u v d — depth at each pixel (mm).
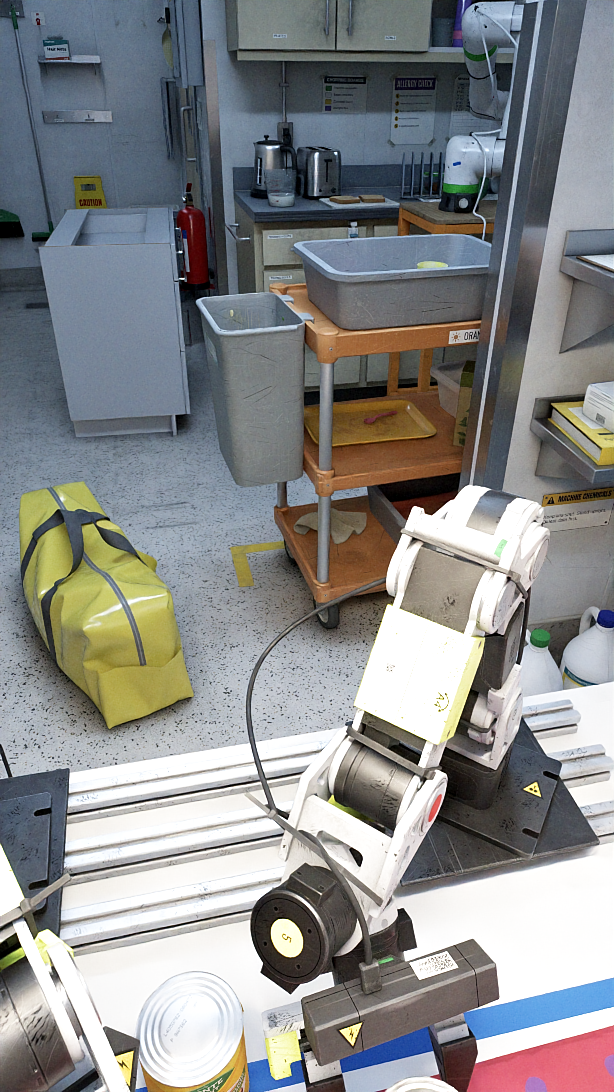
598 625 1780
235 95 3241
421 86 3385
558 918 683
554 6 1190
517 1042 596
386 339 1645
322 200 3136
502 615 494
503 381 1538
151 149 5114
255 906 463
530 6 1257
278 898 454
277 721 1861
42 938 391
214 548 2526
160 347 3066
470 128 3530
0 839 698
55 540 2000
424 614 500
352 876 458
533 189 1333
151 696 1831
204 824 731
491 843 707
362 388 3570
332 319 1733
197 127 3711
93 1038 319
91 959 649
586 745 858
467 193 2723
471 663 494
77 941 637
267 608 2249
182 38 3136
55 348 4298
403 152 3290
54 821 726
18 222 5133
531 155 1310
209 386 3802
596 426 1470
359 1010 438
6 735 1816
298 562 2138
